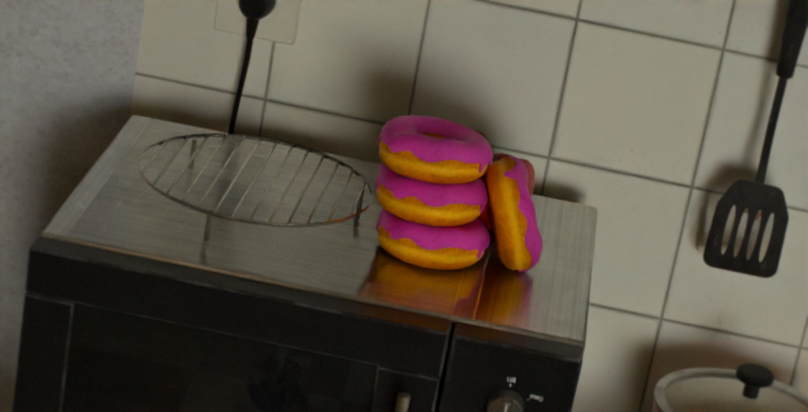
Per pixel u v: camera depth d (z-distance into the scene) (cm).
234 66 219.9
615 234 220.7
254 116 221.4
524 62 215.7
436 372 179.4
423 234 188.3
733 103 214.3
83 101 224.2
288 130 221.5
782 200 209.7
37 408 184.9
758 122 214.6
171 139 200.8
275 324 179.5
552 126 217.6
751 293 220.9
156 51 220.4
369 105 219.4
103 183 195.6
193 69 220.5
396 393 180.5
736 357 223.6
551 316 184.6
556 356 177.7
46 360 183.2
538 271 193.7
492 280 189.8
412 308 181.3
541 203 210.3
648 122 216.2
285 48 218.5
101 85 223.3
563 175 219.2
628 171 218.2
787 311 221.1
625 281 222.3
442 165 185.5
